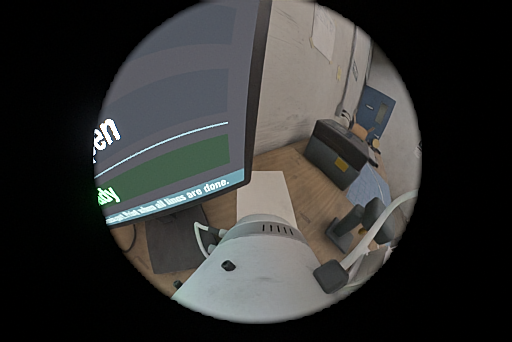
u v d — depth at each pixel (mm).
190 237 140
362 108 1495
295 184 300
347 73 399
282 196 265
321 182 311
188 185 81
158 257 72
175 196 77
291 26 114
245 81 57
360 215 109
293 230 59
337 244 140
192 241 135
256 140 350
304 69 250
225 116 66
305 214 226
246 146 96
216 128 68
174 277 59
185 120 50
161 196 66
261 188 279
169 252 94
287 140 457
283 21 98
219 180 102
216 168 90
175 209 87
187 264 91
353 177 233
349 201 247
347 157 244
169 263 75
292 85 277
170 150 54
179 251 107
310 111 423
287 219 216
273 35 131
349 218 131
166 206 75
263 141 373
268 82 234
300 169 350
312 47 186
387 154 1165
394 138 892
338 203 246
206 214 203
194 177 81
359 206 123
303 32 135
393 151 976
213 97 53
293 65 224
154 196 60
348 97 659
